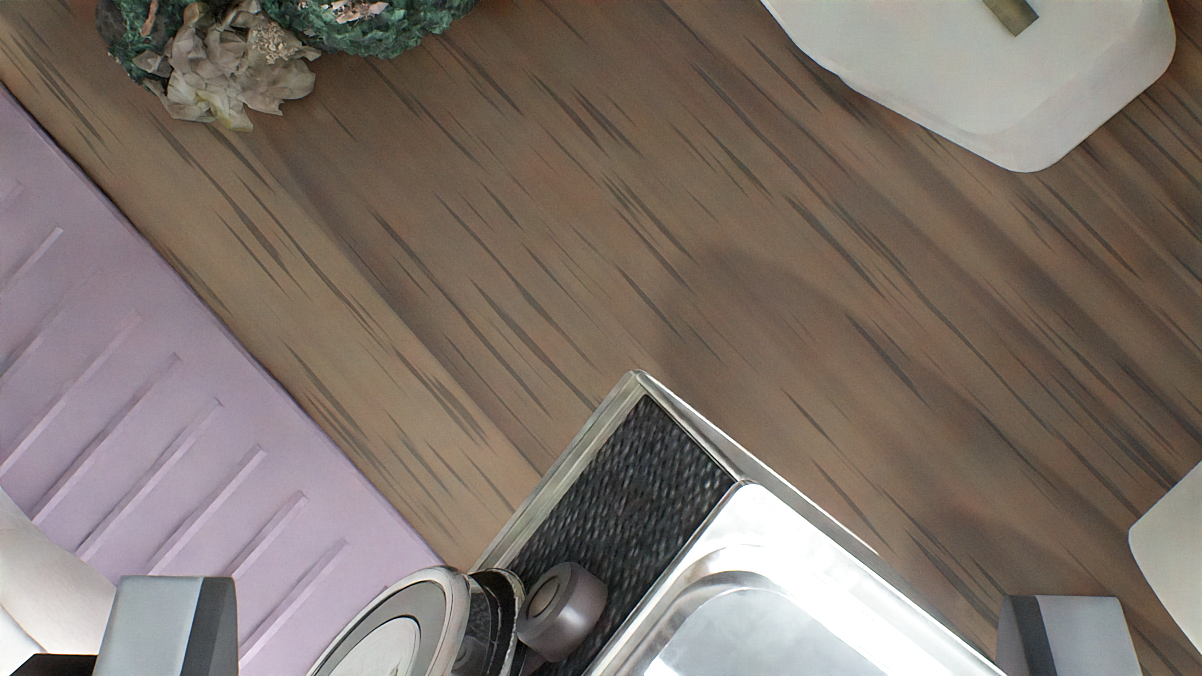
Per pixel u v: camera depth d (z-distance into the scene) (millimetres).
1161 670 418
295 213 472
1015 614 190
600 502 195
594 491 197
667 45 456
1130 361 426
